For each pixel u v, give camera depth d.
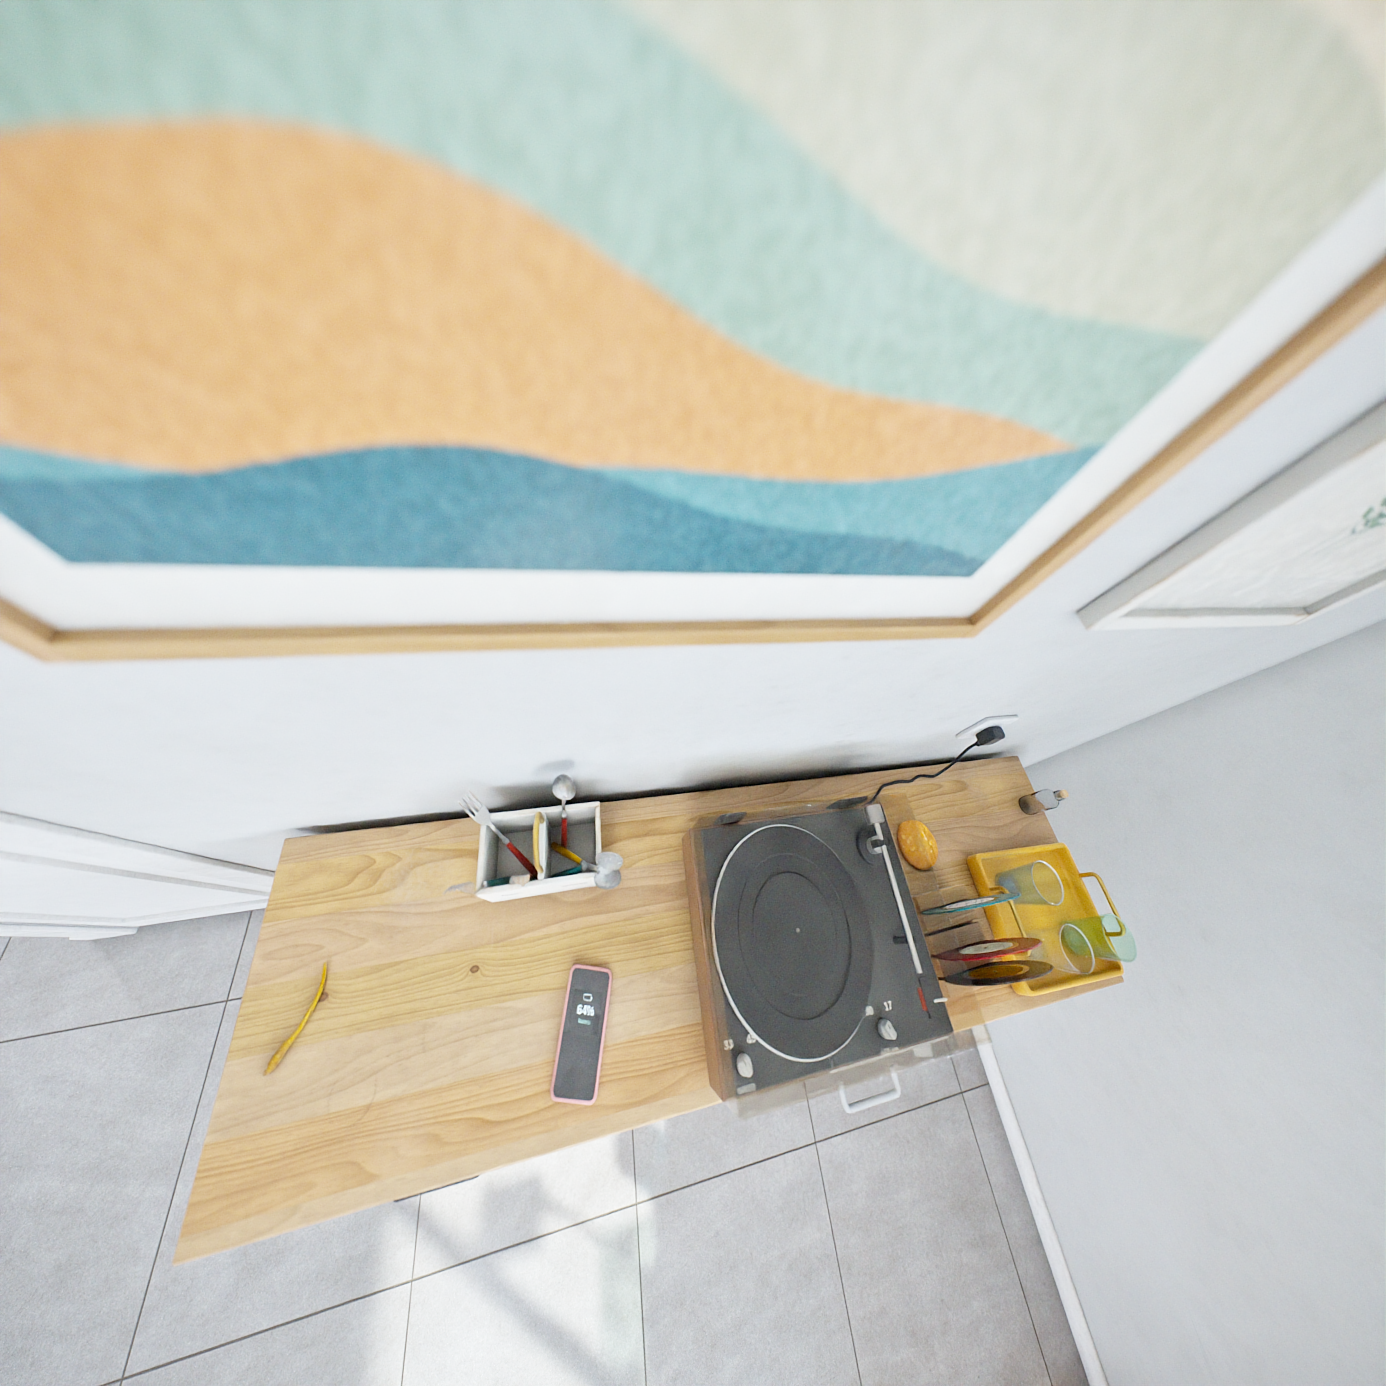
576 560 0.301
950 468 0.285
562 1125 0.609
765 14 0.130
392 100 0.132
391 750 0.530
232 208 0.145
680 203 0.161
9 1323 0.898
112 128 0.128
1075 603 0.494
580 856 0.762
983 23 0.137
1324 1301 0.788
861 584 0.377
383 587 0.293
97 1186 0.996
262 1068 0.577
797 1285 1.144
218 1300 0.960
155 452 0.202
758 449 0.251
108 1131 1.035
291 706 0.417
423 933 0.676
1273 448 0.335
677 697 0.533
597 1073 0.633
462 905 0.702
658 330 0.193
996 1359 1.155
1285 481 0.356
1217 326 0.233
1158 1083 1.013
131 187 0.138
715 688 0.529
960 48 0.141
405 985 0.644
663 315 0.189
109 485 0.211
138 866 0.760
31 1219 0.959
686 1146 1.224
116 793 0.510
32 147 0.129
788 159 0.155
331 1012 0.615
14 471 0.200
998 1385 1.134
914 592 0.401
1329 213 0.197
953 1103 1.395
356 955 0.648
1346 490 0.375
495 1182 1.121
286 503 0.233
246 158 0.136
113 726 0.398
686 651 0.447
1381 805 0.716
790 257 0.179
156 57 0.120
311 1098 0.574
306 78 0.126
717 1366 1.056
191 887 0.938
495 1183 1.120
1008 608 0.428
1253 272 0.213
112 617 0.278
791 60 0.137
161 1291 0.950
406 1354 0.976
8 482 0.203
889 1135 1.325
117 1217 0.983
